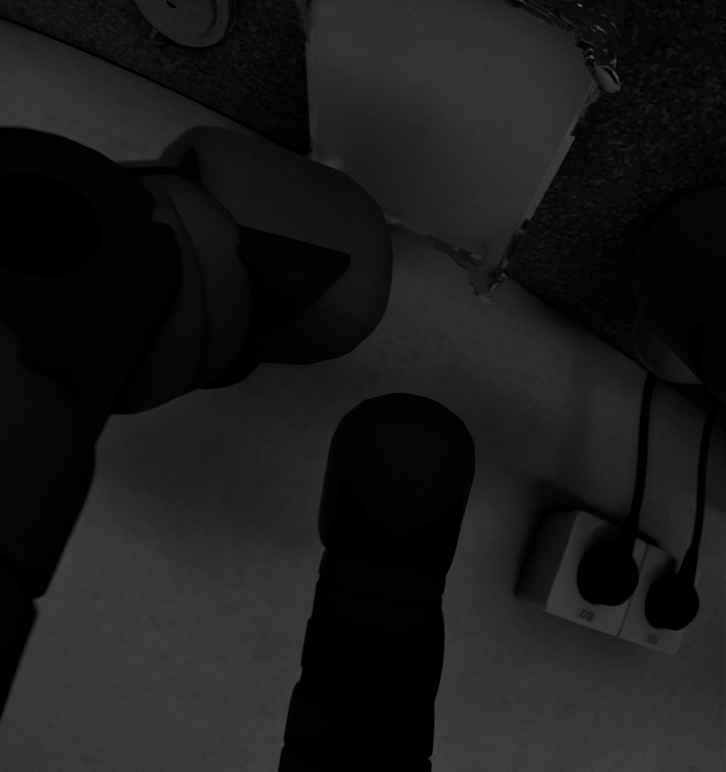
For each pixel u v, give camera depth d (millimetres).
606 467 372
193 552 275
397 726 67
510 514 339
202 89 313
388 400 88
